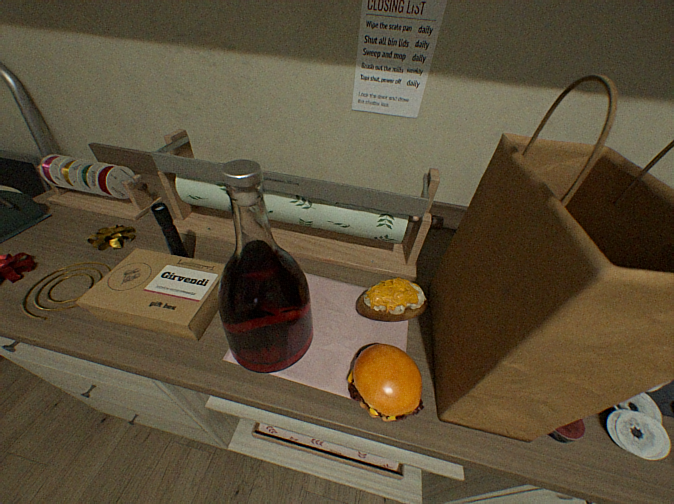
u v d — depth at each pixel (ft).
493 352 0.886
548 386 0.914
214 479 3.236
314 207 1.739
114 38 1.992
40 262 1.777
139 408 2.564
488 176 1.191
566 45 1.497
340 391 1.305
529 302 0.751
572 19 1.427
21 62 2.283
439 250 2.153
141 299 1.405
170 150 1.826
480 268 1.098
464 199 2.230
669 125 1.629
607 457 1.179
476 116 1.818
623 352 0.713
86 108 2.443
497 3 1.448
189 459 3.360
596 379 0.815
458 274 1.331
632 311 0.610
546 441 1.209
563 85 1.613
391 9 1.552
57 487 3.091
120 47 2.025
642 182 0.921
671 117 1.602
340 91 1.897
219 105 2.155
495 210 1.064
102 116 2.463
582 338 0.697
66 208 2.223
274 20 1.710
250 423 3.329
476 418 1.153
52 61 2.216
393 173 2.215
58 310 1.516
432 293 1.721
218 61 1.941
